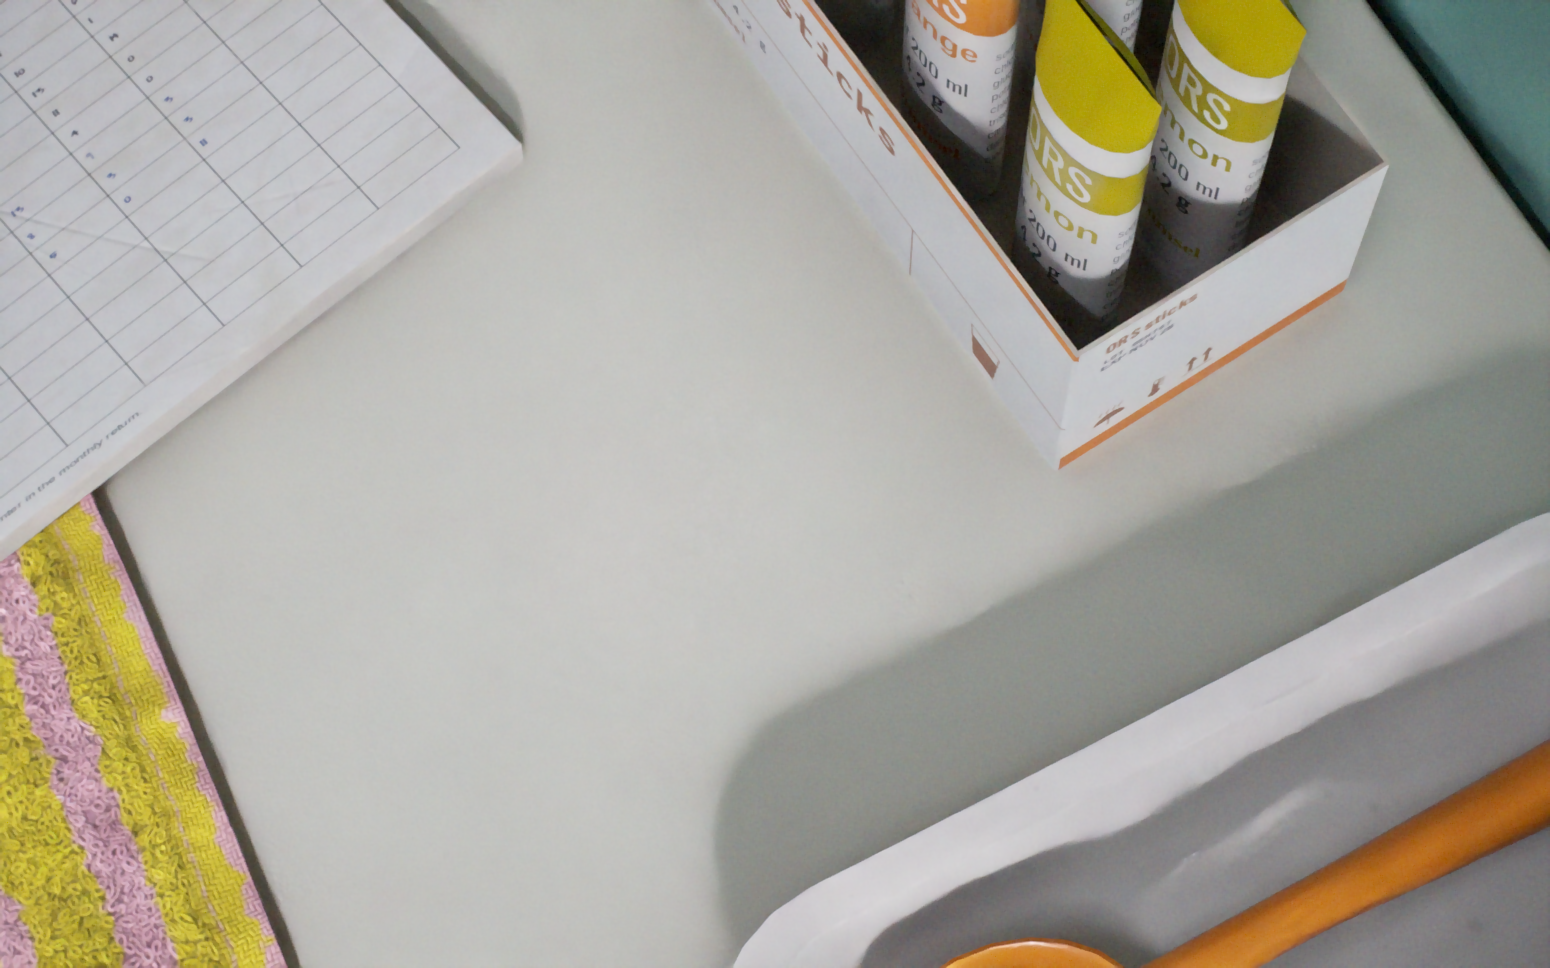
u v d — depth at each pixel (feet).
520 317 1.801
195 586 1.744
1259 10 1.507
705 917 1.682
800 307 1.805
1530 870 1.688
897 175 1.723
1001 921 1.671
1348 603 1.746
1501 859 1.690
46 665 1.713
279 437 1.775
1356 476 1.772
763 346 1.796
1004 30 1.624
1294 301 1.769
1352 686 1.686
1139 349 1.671
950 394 1.787
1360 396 1.789
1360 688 1.692
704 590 1.746
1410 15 1.904
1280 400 1.788
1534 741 1.713
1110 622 1.741
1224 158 1.628
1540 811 1.639
